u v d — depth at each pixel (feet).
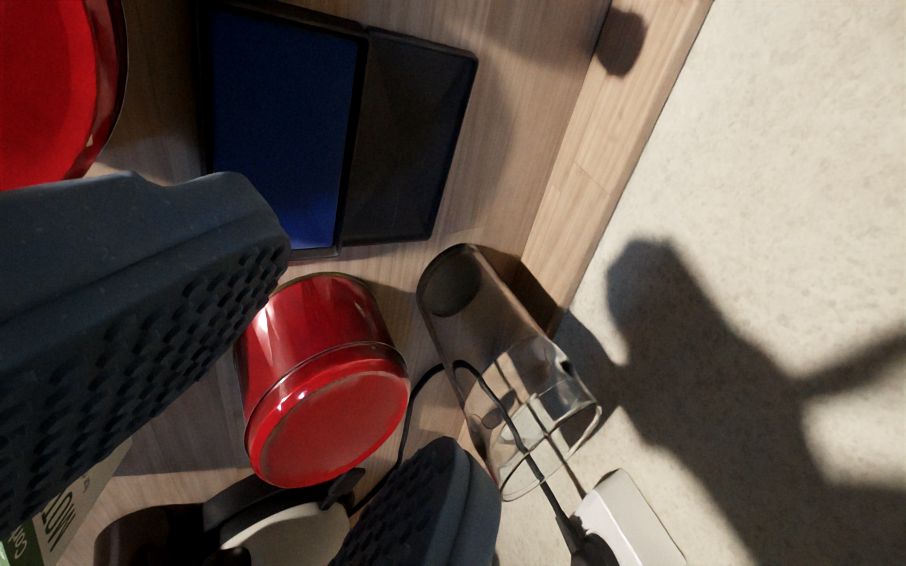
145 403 0.192
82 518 0.756
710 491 0.910
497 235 1.147
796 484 0.763
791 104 0.687
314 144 0.667
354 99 0.677
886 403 0.640
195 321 0.179
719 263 0.823
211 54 0.528
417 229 0.954
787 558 0.794
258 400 0.753
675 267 0.904
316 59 0.596
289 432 0.769
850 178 0.638
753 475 0.826
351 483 1.234
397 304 1.086
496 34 0.784
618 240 1.022
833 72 0.637
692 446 0.931
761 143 0.732
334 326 0.803
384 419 0.932
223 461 1.074
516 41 0.817
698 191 0.838
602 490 1.047
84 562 1.011
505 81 0.859
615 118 0.914
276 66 0.574
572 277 1.100
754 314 0.782
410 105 0.761
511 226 1.158
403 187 0.862
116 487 0.926
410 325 1.171
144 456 0.918
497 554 1.799
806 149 0.679
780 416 0.769
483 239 1.124
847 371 0.675
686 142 0.845
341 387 0.776
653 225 0.935
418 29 0.699
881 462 0.655
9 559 0.582
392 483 0.253
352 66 0.629
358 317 0.851
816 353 0.707
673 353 0.938
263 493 1.138
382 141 0.773
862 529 0.688
